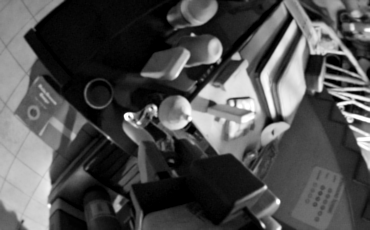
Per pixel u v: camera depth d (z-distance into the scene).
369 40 1.025
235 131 0.624
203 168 0.082
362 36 1.014
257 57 0.639
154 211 0.074
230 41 0.544
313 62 0.857
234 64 0.531
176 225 0.066
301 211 0.779
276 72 0.699
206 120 0.538
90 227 0.665
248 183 0.077
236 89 0.599
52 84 0.760
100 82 0.316
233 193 0.068
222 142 0.619
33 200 0.847
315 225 0.651
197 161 0.086
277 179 1.046
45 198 0.930
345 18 1.083
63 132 0.800
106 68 0.332
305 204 0.794
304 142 1.099
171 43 0.414
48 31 0.310
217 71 0.528
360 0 0.721
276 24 0.706
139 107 0.404
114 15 0.409
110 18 0.405
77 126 0.853
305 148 1.062
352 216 0.504
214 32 0.492
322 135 1.027
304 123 1.202
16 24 0.564
